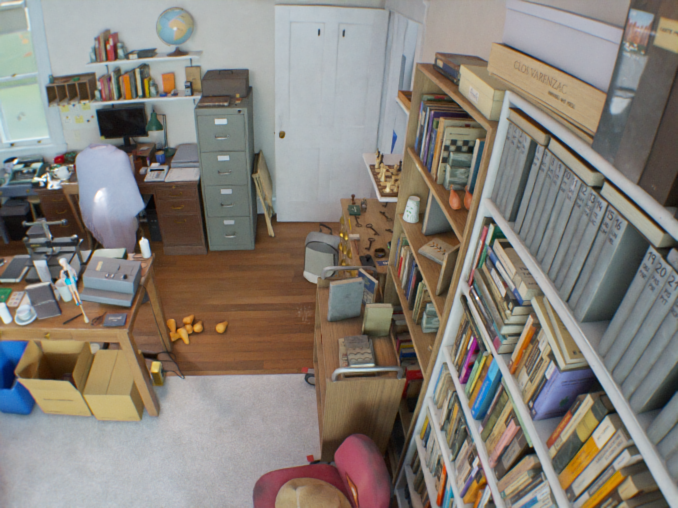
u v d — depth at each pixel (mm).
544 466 869
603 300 770
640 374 622
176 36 3168
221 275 3706
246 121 3309
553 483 830
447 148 1602
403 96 2314
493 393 1214
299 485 1849
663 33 520
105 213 2855
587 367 862
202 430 2513
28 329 2005
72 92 3451
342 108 3792
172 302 3399
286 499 1763
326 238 3434
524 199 999
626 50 609
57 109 3592
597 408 725
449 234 2055
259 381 2847
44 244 2254
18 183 3551
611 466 677
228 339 3133
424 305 1945
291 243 4141
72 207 3207
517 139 1026
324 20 3318
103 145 2738
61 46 3276
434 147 1700
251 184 3753
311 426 2600
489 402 1241
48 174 3527
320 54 3494
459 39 2023
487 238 1221
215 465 2337
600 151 712
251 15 3404
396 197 2207
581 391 909
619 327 683
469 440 1350
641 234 630
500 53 1018
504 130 1073
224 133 3344
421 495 1905
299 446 2483
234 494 2206
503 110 1047
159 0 3210
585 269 782
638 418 619
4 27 3066
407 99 2258
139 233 3828
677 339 545
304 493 1707
